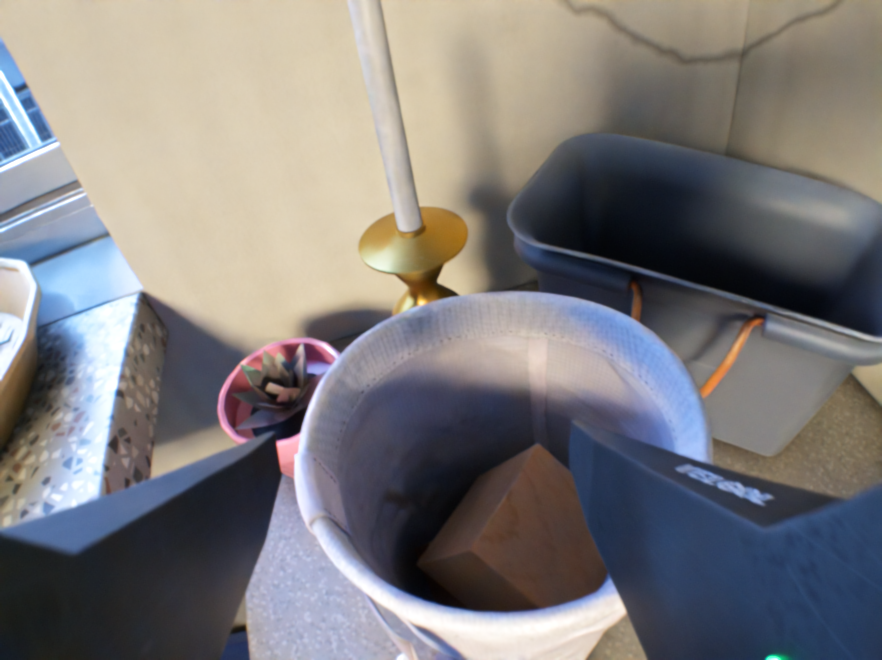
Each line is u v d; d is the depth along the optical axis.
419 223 0.221
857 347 0.189
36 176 0.376
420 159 0.335
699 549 0.057
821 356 0.213
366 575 0.104
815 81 0.282
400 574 0.215
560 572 0.165
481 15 0.279
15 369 0.242
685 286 0.221
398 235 0.225
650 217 0.324
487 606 0.181
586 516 0.092
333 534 0.114
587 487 0.091
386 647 0.249
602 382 0.181
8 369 0.237
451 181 0.353
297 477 0.126
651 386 0.151
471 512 0.189
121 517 0.055
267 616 0.266
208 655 0.066
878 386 0.302
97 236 0.403
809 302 0.296
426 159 0.336
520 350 0.189
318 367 0.336
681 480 0.064
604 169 0.322
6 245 0.375
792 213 0.270
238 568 0.079
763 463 0.291
